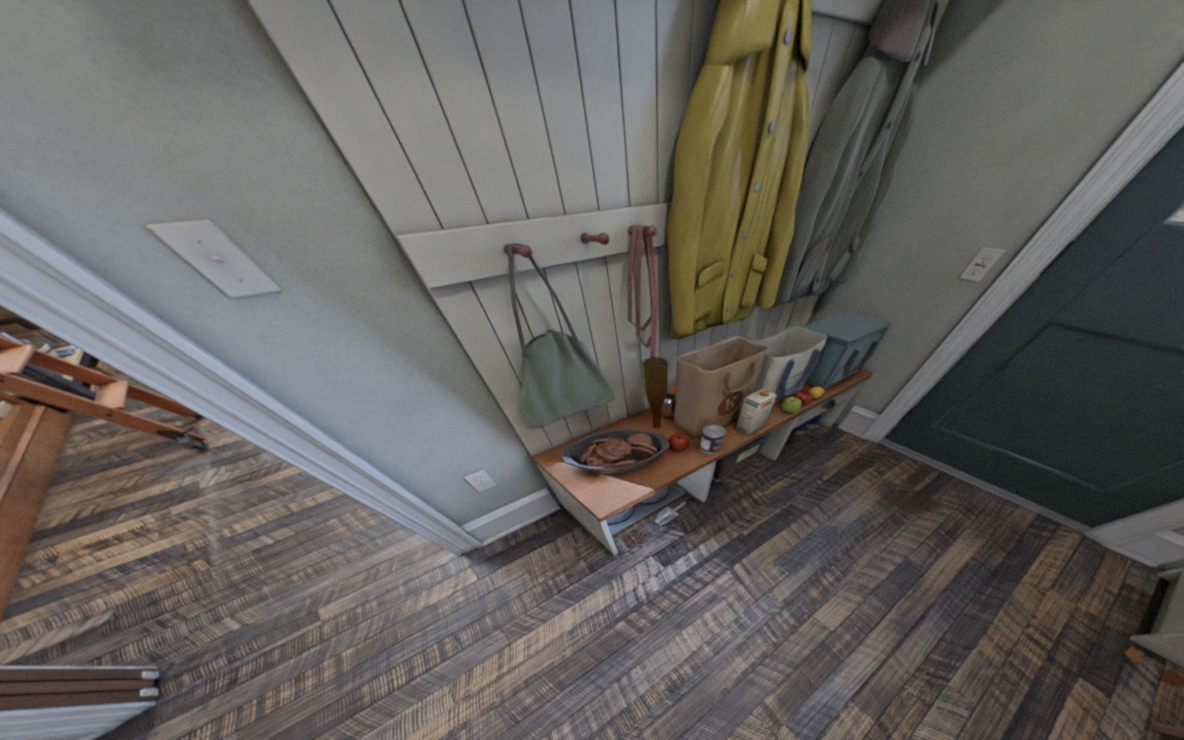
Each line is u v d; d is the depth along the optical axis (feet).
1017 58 2.839
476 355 2.727
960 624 3.900
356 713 3.347
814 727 3.241
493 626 3.920
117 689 3.248
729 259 3.171
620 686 3.491
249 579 4.353
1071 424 4.140
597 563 4.478
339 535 4.816
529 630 3.886
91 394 6.928
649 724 3.276
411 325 2.353
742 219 2.886
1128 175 2.804
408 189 1.846
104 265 1.506
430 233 1.986
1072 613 3.979
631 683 3.509
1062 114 2.858
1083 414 4.005
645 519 4.976
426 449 3.138
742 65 2.097
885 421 5.726
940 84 3.192
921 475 5.563
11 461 5.394
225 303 1.790
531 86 1.834
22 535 4.765
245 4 1.283
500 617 3.992
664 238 2.878
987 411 4.674
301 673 3.595
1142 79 2.543
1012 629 3.858
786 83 2.342
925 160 3.563
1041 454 4.555
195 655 3.725
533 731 3.235
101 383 5.756
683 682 3.512
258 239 1.701
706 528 4.857
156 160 1.402
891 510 5.062
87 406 5.094
